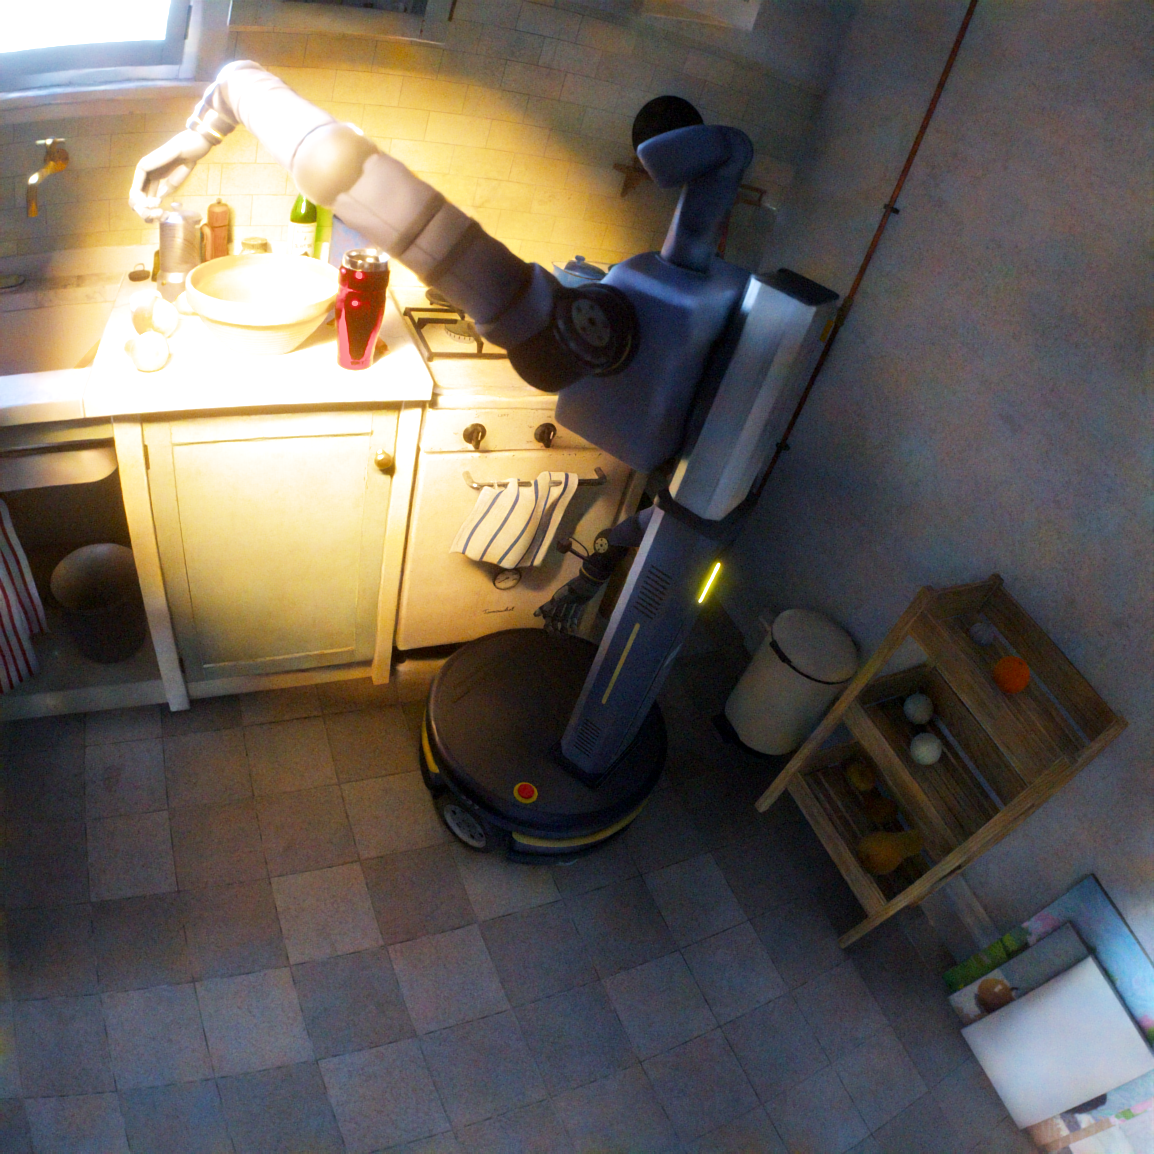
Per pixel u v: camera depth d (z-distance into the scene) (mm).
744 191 1808
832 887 1659
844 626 1901
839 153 1657
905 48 1377
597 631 2051
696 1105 1183
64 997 978
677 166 769
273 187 1331
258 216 1363
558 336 761
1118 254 1071
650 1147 1100
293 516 1331
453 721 1441
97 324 1266
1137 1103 991
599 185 1648
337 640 1621
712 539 1004
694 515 1013
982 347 1410
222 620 1429
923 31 1314
